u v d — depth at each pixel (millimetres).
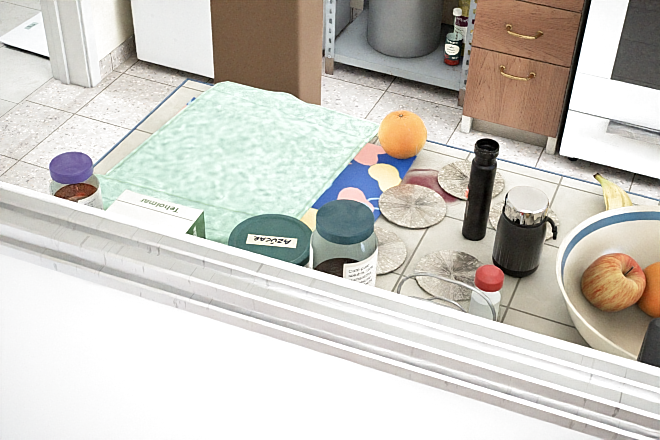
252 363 641
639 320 1263
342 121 1617
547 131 3108
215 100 1652
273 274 572
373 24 3457
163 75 3504
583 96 2921
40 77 3471
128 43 3569
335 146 1555
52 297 681
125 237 597
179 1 3275
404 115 1506
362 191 1472
